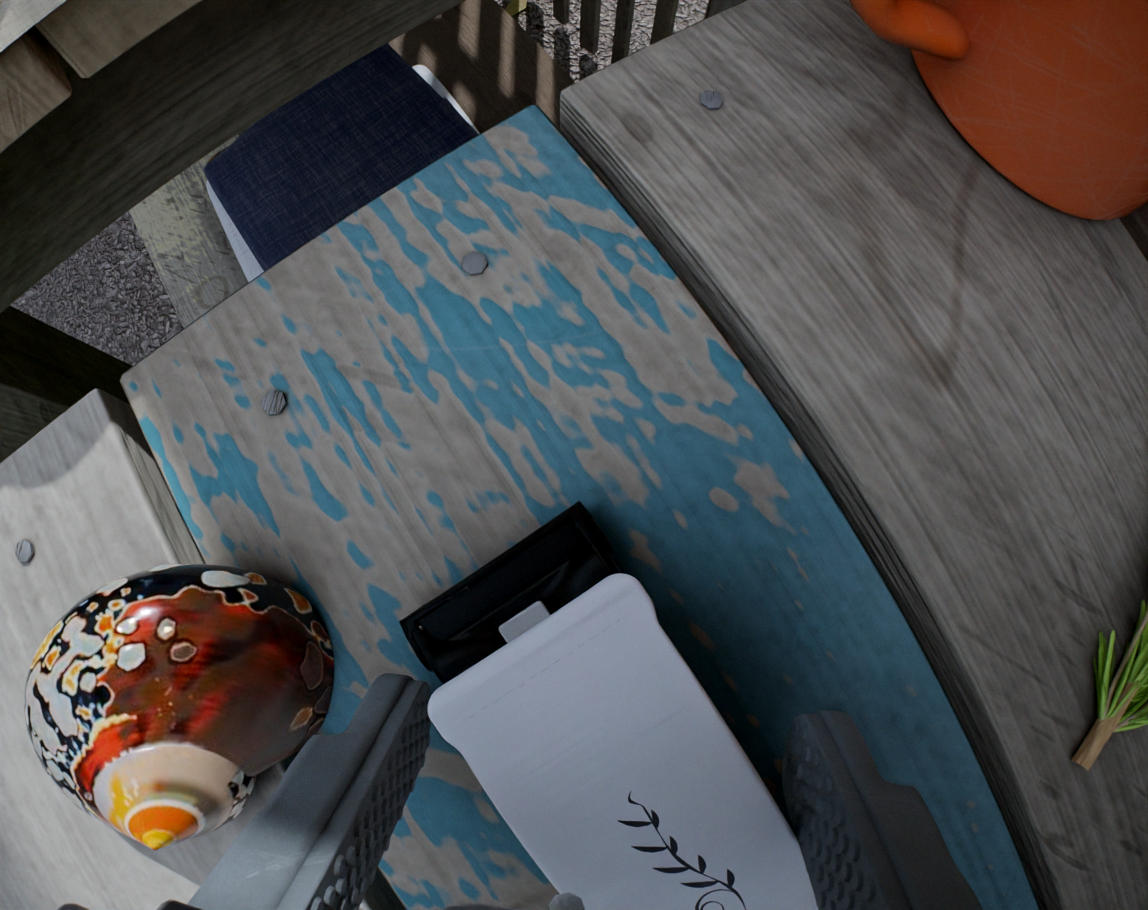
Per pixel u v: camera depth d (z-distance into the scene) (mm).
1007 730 126
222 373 172
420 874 143
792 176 157
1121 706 113
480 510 155
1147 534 125
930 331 145
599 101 168
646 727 102
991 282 144
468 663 131
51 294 1088
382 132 592
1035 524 133
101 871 154
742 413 149
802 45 163
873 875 71
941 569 136
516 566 139
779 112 161
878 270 150
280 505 163
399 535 157
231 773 131
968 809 124
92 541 170
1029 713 125
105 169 200
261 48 192
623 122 166
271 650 140
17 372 266
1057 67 104
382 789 102
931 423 142
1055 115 114
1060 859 115
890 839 75
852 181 155
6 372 257
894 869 70
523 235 165
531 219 165
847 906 74
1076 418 135
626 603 108
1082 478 132
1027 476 135
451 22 735
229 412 170
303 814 88
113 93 176
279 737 141
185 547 176
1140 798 112
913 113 155
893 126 155
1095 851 113
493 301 163
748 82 163
